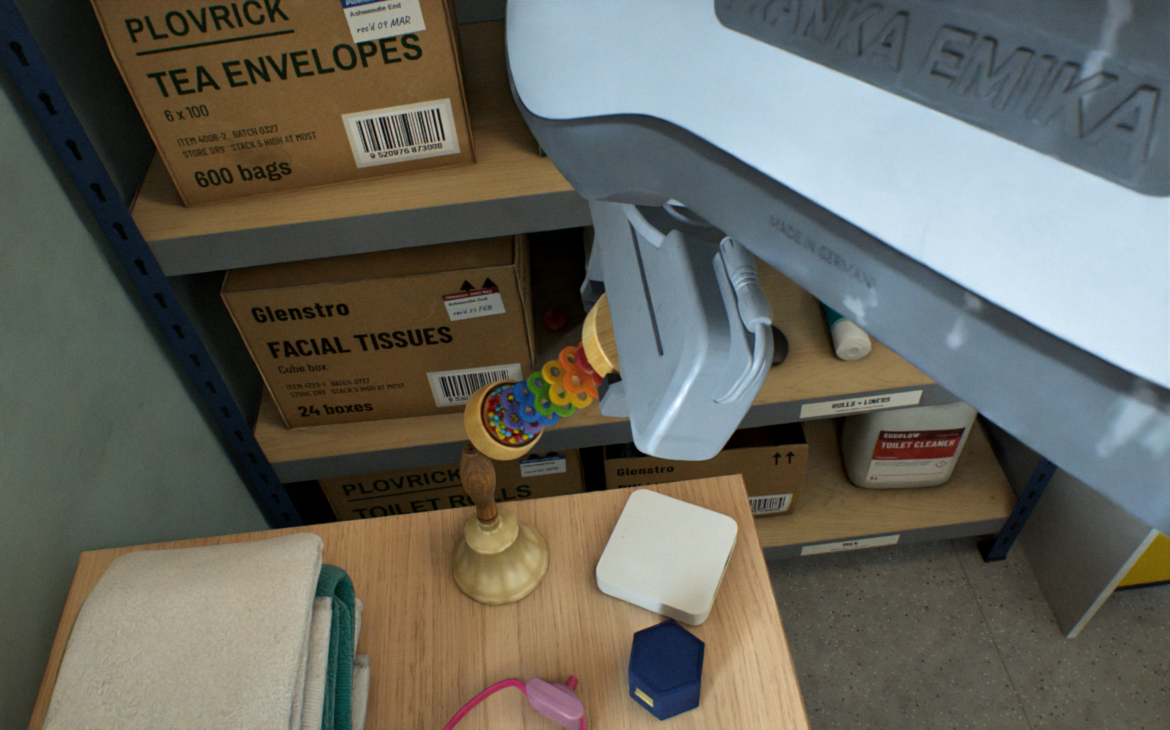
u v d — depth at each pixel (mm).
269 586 591
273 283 1068
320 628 596
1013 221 106
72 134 821
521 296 1092
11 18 736
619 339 414
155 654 564
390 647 710
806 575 1642
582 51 189
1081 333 100
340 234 940
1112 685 1461
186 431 1095
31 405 781
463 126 937
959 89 110
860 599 1602
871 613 1582
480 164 970
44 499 784
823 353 1277
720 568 709
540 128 215
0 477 726
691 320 348
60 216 866
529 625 714
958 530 1536
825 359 1269
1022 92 103
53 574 783
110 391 923
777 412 1238
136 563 626
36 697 736
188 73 850
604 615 714
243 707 532
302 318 1100
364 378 1187
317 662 581
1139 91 92
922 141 118
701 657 634
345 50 856
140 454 971
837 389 1231
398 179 964
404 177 966
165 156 912
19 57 761
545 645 701
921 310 118
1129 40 93
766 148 146
